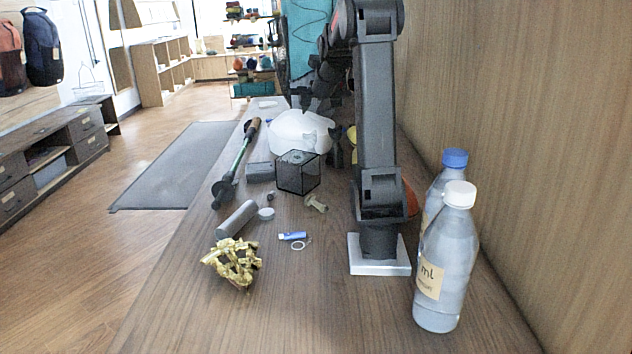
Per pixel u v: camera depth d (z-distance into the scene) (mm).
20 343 1353
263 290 549
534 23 415
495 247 545
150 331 491
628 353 244
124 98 4478
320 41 770
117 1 4290
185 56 5955
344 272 569
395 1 494
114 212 2293
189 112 4475
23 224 2247
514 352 399
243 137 1209
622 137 281
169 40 5463
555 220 391
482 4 554
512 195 494
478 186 609
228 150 1109
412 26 982
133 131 3933
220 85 5919
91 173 2937
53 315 1496
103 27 3978
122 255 1871
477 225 614
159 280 589
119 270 1759
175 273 602
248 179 879
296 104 1237
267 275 579
